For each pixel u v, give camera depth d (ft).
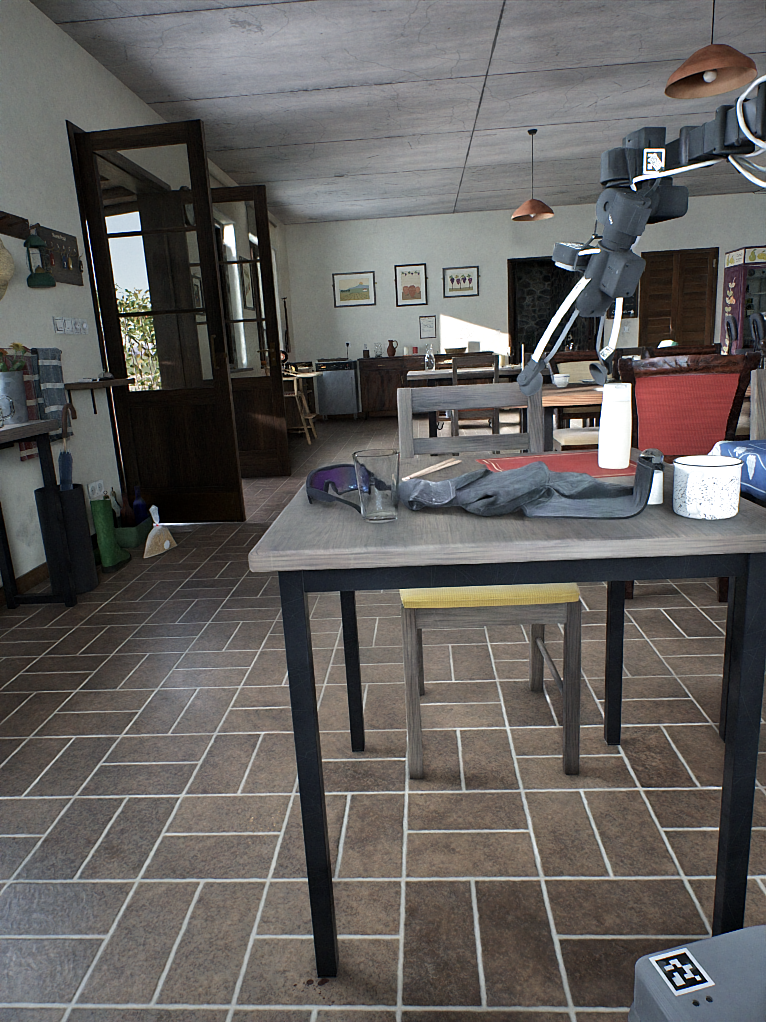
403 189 26.219
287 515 3.689
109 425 13.460
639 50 14.582
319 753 3.440
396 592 9.478
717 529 2.979
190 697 6.868
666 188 2.899
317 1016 3.498
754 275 30.222
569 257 3.191
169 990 3.689
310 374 24.548
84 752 6.001
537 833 4.703
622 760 5.455
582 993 3.539
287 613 3.206
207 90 15.415
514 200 29.470
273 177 23.334
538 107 17.808
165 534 12.129
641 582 9.325
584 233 31.527
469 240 31.869
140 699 6.886
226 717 6.448
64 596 9.597
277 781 5.439
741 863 3.421
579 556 2.967
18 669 7.732
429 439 6.081
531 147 21.482
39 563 10.853
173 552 12.074
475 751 5.687
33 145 11.173
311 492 3.788
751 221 31.024
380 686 6.871
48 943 4.034
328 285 32.695
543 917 4.018
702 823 4.708
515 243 31.792
